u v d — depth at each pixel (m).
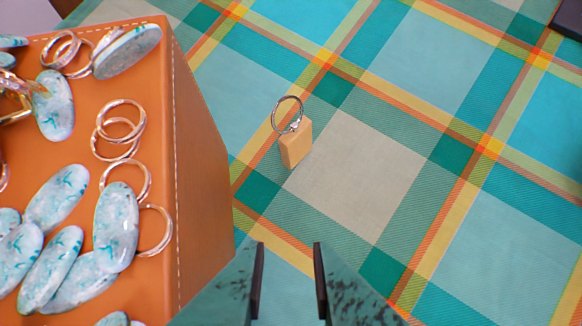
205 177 0.274
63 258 0.173
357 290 0.119
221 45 0.442
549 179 0.372
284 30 0.445
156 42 0.216
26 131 0.208
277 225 0.370
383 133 0.396
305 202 0.376
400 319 0.107
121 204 0.180
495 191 0.371
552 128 0.389
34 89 0.197
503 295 0.339
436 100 0.406
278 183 0.384
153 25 0.206
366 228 0.365
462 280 0.345
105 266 0.172
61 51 0.221
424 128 0.396
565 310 0.333
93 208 0.190
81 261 0.177
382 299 0.115
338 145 0.394
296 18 0.450
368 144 0.393
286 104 0.413
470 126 0.394
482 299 0.339
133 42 0.205
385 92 0.412
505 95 0.404
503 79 0.410
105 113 0.201
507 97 0.403
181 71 0.248
